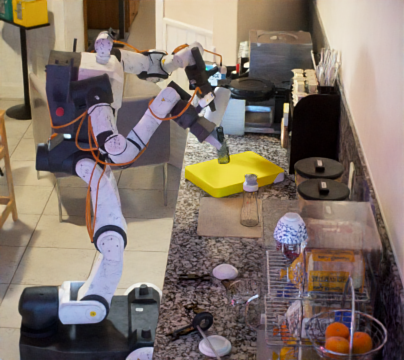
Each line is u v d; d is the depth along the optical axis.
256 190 3.179
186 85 5.670
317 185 2.763
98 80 3.246
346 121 3.297
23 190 5.616
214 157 3.814
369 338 2.081
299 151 3.620
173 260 3.007
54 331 3.887
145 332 3.784
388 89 2.511
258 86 4.065
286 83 4.268
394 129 2.398
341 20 3.702
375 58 2.763
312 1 4.960
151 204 5.452
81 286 3.949
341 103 3.469
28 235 5.071
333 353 2.014
